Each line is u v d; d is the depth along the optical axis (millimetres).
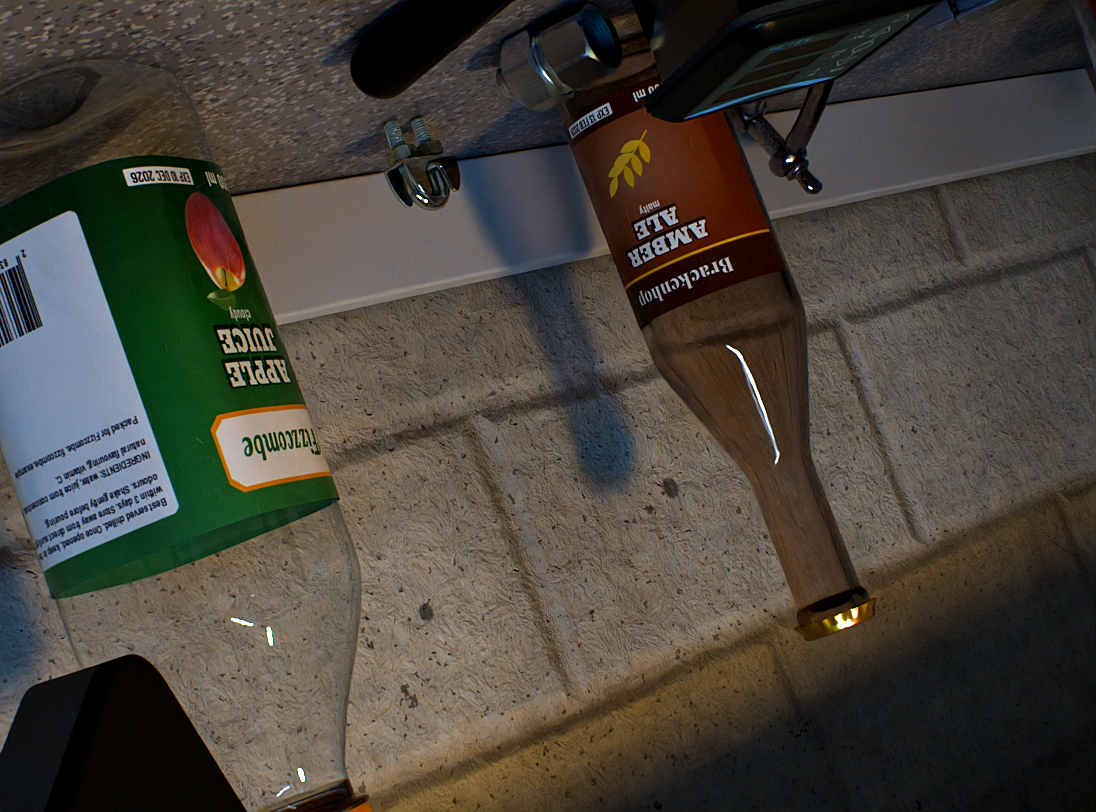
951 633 980
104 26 528
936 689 959
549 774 790
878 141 1037
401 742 749
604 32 684
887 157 1038
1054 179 1171
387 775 740
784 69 637
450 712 768
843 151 1015
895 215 1055
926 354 1035
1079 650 1045
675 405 901
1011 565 1028
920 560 981
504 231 842
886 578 960
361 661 748
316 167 763
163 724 126
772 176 970
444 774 757
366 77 616
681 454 894
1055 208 1162
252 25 573
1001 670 997
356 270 783
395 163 729
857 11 602
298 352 773
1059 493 1076
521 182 857
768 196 964
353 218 790
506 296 854
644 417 886
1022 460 1063
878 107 1047
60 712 120
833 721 905
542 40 672
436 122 764
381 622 760
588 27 684
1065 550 1064
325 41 613
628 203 740
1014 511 1044
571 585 828
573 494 844
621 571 848
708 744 851
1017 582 1027
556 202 867
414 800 745
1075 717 1026
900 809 917
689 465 895
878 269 1031
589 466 855
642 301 746
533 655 803
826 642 918
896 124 1053
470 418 820
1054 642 1033
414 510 786
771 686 886
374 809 732
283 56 612
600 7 690
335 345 786
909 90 1068
